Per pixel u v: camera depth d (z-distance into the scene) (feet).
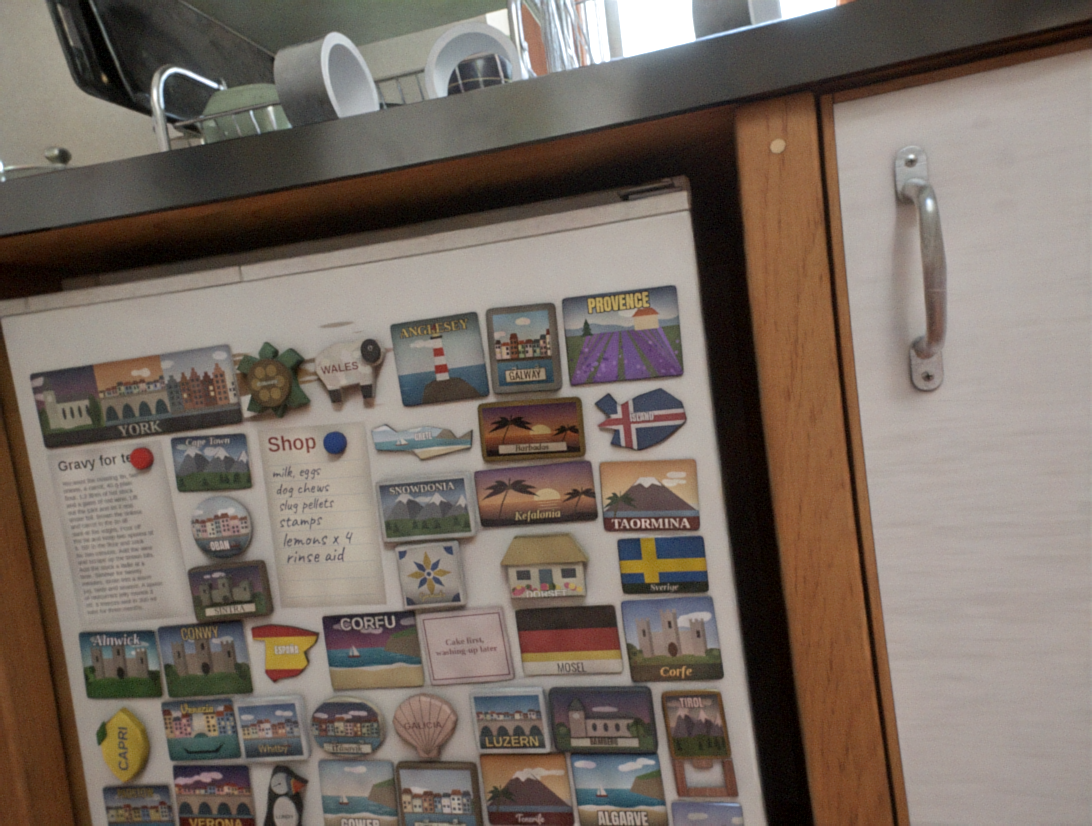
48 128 4.311
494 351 1.796
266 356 1.913
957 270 1.506
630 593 1.795
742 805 1.801
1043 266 1.475
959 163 1.487
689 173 2.171
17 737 2.139
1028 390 1.503
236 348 1.964
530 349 1.769
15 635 2.158
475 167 1.777
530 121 1.596
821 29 1.459
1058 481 1.509
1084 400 1.485
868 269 1.540
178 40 3.019
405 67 3.833
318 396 1.929
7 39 4.302
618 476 1.770
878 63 1.445
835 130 1.526
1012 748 1.582
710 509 1.741
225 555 2.009
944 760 1.613
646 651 1.802
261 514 2.002
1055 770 1.569
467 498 1.843
